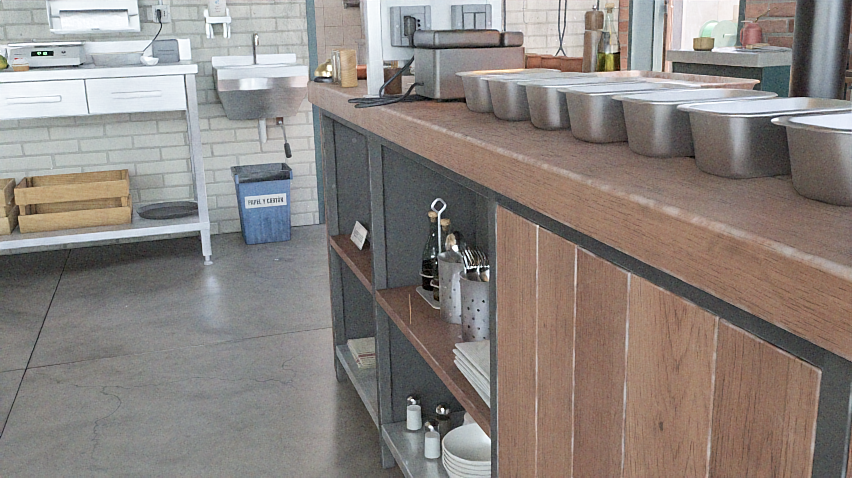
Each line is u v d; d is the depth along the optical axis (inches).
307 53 168.55
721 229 24.73
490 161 41.78
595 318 35.32
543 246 39.63
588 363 36.37
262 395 96.33
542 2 181.16
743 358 26.18
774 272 22.65
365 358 91.50
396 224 74.78
